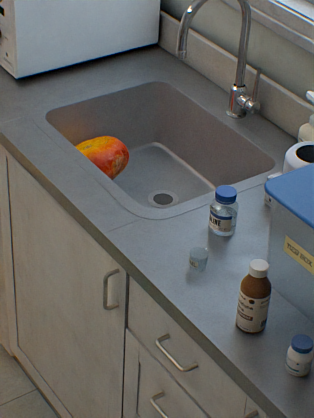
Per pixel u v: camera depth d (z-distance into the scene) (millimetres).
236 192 1832
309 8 2129
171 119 2439
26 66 2349
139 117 2443
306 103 2146
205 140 2332
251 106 2208
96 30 2421
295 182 1644
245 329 1629
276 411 1501
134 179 2367
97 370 2187
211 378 1718
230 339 1621
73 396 2384
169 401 1904
